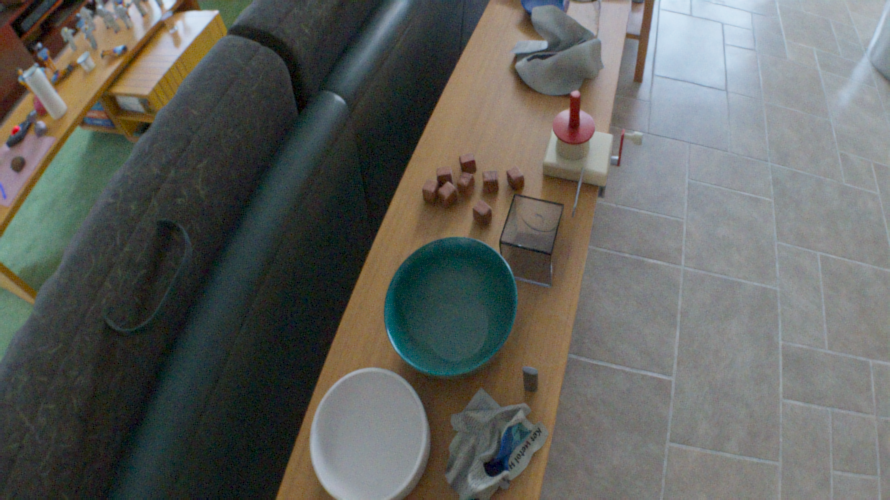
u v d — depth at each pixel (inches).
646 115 70.88
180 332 17.97
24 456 11.36
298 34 23.84
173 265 17.90
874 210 62.96
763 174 65.60
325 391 24.35
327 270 29.24
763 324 53.91
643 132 69.06
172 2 66.06
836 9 91.55
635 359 51.85
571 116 29.35
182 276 16.52
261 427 23.94
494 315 26.06
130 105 61.07
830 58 81.49
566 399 49.60
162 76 57.65
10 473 10.94
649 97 73.04
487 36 39.91
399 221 29.99
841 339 52.83
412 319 25.55
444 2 37.89
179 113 19.13
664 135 68.83
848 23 88.94
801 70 78.77
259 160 23.18
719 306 55.09
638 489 45.00
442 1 37.28
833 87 76.91
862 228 61.24
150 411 16.07
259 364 22.45
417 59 35.71
